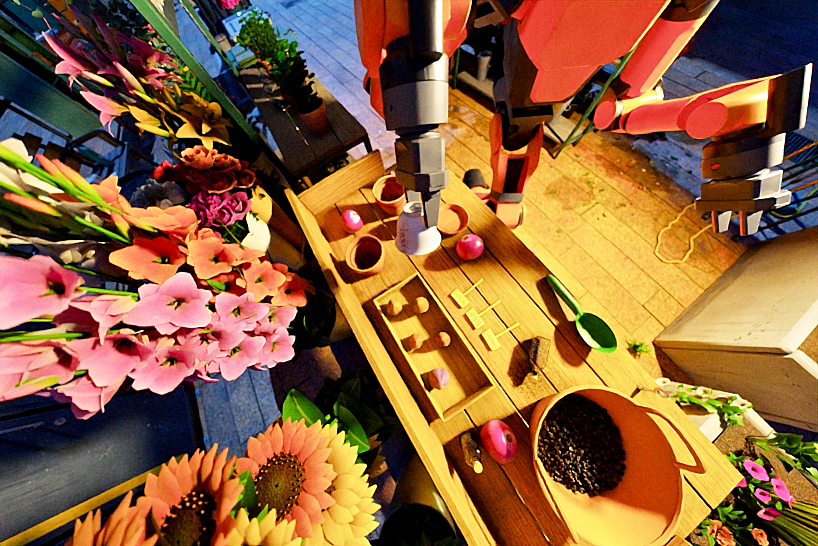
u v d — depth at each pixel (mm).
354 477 240
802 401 633
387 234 623
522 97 486
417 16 155
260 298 314
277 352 386
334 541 202
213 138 536
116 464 831
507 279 528
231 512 152
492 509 373
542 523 355
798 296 708
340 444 255
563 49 358
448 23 191
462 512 285
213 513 146
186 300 221
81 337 170
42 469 665
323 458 224
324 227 665
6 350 122
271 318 381
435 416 444
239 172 464
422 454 313
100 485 760
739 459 504
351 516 218
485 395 445
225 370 281
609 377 422
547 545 343
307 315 603
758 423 561
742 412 548
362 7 168
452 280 547
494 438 366
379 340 492
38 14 407
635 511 301
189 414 1238
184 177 426
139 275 195
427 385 463
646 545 265
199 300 223
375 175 694
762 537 406
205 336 259
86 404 149
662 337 1030
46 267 124
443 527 503
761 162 297
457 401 444
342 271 582
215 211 415
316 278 896
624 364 425
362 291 571
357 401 419
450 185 656
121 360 174
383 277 577
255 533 149
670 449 299
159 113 476
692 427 369
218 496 151
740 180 324
